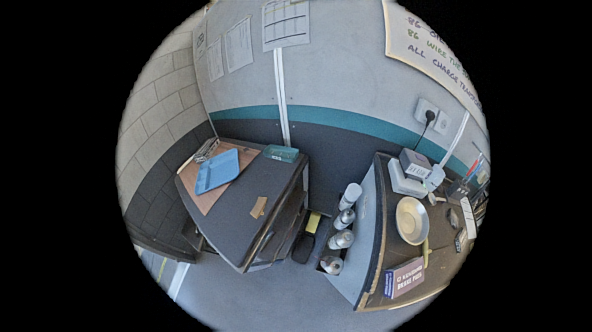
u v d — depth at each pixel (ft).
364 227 0.935
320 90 1.132
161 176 1.213
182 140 1.769
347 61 0.763
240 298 1.220
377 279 0.322
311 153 1.909
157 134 0.930
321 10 0.314
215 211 0.989
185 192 1.125
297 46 0.782
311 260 2.484
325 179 2.242
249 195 1.186
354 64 0.758
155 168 1.005
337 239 0.946
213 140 1.890
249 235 0.847
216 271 1.739
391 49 0.406
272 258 1.401
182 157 1.875
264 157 1.687
